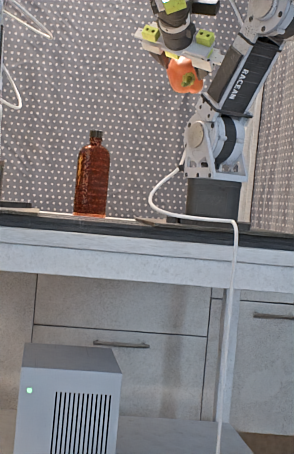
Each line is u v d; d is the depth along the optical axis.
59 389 1.557
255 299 2.438
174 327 2.411
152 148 2.117
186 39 1.355
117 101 2.103
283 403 2.461
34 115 2.082
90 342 2.382
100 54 2.095
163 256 1.067
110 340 2.389
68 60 2.083
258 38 1.120
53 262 1.051
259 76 1.125
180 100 2.122
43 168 2.094
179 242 1.060
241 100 1.141
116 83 2.100
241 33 1.095
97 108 2.099
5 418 1.963
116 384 1.569
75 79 2.093
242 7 2.137
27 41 2.077
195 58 1.373
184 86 1.438
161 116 2.120
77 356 1.694
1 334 2.349
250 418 2.451
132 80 2.109
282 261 1.076
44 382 1.553
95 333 2.382
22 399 1.549
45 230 1.040
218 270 1.077
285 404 2.462
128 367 2.399
